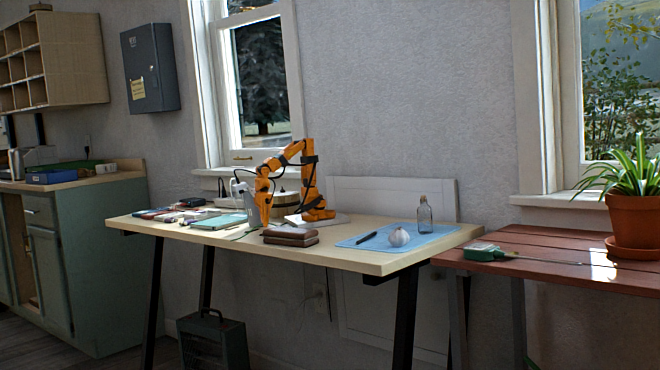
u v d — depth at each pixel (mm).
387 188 1860
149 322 2354
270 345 2463
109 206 2854
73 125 3537
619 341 1437
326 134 2039
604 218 1404
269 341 2464
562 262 1133
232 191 2460
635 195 1162
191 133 2637
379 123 1866
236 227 1891
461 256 1286
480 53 1582
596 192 1474
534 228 1481
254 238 1710
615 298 1429
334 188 2029
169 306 3034
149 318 2354
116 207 2879
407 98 1774
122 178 2895
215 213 2113
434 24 1668
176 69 2639
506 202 1596
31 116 4011
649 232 1134
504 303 1648
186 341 2421
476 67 1597
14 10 3937
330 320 2158
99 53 3088
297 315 2306
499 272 1188
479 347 1730
